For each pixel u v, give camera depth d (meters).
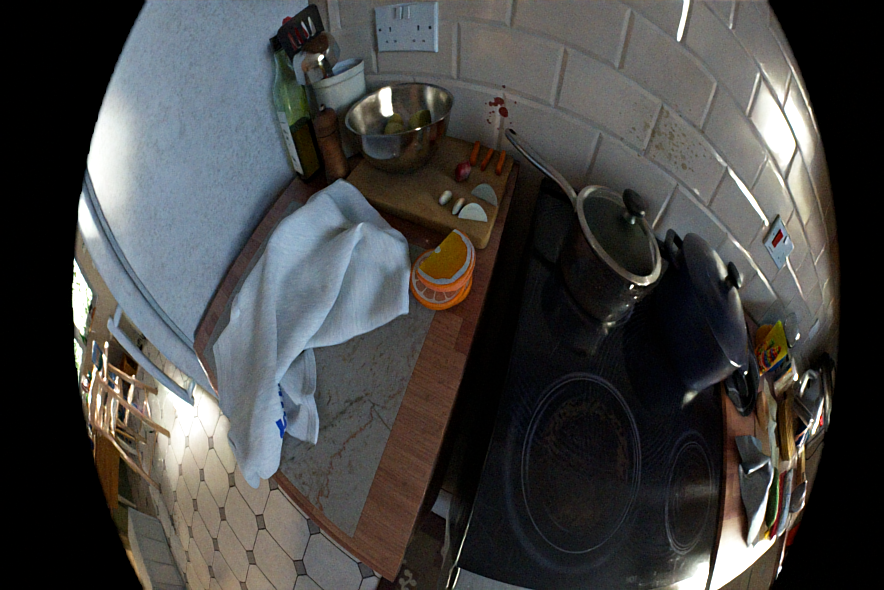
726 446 0.201
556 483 0.231
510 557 0.195
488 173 0.426
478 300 0.327
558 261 0.377
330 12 0.344
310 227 0.321
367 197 0.390
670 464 0.221
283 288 0.288
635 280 0.251
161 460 0.596
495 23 0.309
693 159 0.273
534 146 0.441
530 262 0.373
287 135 0.362
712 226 0.314
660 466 0.223
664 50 0.197
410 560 0.796
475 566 0.191
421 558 0.805
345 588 0.691
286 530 0.765
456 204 0.363
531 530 0.208
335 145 0.385
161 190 0.153
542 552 0.195
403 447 0.240
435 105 0.425
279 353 0.238
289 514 0.809
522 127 0.425
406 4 0.314
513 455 0.248
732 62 0.104
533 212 0.556
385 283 0.320
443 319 0.312
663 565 0.152
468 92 0.417
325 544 0.779
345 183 0.385
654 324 0.328
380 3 0.324
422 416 0.257
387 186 0.402
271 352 0.228
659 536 0.176
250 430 0.189
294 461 0.217
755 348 0.281
